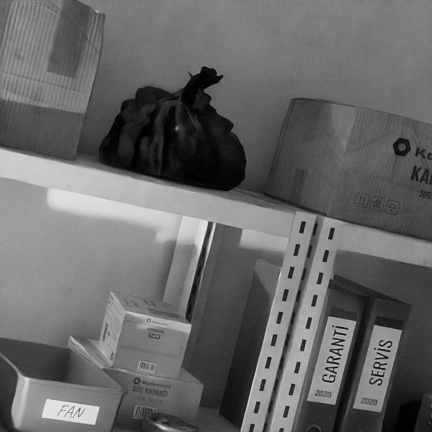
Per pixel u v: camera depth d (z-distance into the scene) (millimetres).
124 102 2166
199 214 2002
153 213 2461
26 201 2358
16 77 1923
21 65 1924
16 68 1921
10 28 1907
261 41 2497
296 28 2522
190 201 1992
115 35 2378
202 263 2473
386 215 2229
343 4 2555
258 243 2560
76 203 2397
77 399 2010
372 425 2291
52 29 1936
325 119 2282
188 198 1990
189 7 2427
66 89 1961
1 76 1913
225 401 2478
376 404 2287
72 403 2007
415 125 2225
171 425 2203
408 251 2165
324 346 2233
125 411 2206
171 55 2427
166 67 2427
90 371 2181
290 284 2081
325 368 2240
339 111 2236
